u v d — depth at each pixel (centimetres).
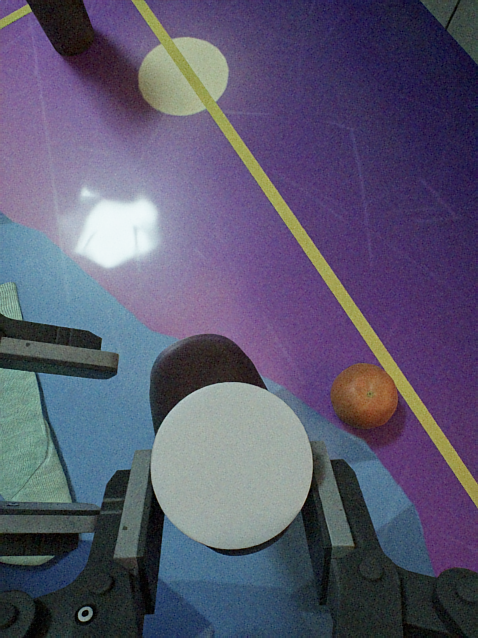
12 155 58.3
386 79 57.8
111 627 9.2
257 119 57.6
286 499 11.8
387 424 49.9
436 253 53.2
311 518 12.5
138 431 50.9
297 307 52.8
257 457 11.9
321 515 11.6
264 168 56.3
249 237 54.6
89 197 56.6
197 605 47.3
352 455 49.4
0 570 48.8
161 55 60.0
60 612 10.0
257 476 11.8
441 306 52.0
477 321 51.5
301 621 46.5
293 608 46.8
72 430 51.3
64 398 52.0
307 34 59.6
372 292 52.7
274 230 54.7
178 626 47.0
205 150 57.1
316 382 51.1
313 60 58.8
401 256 53.3
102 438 51.0
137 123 58.3
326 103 57.6
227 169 56.5
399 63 58.2
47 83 60.1
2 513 13.9
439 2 74.5
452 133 56.0
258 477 11.8
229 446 11.9
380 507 48.3
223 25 60.5
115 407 51.6
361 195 55.0
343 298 52.7
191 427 12.0
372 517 48.1
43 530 14.3
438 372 50.6
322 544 11.1
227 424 12.0
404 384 50.6
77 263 55.0
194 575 47.8
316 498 12.0
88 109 59.0
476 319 51.6
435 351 51.1
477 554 46.9
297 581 47.3
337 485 12.9
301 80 58.4
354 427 50.0
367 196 54.9
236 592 47.3
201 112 58.1
